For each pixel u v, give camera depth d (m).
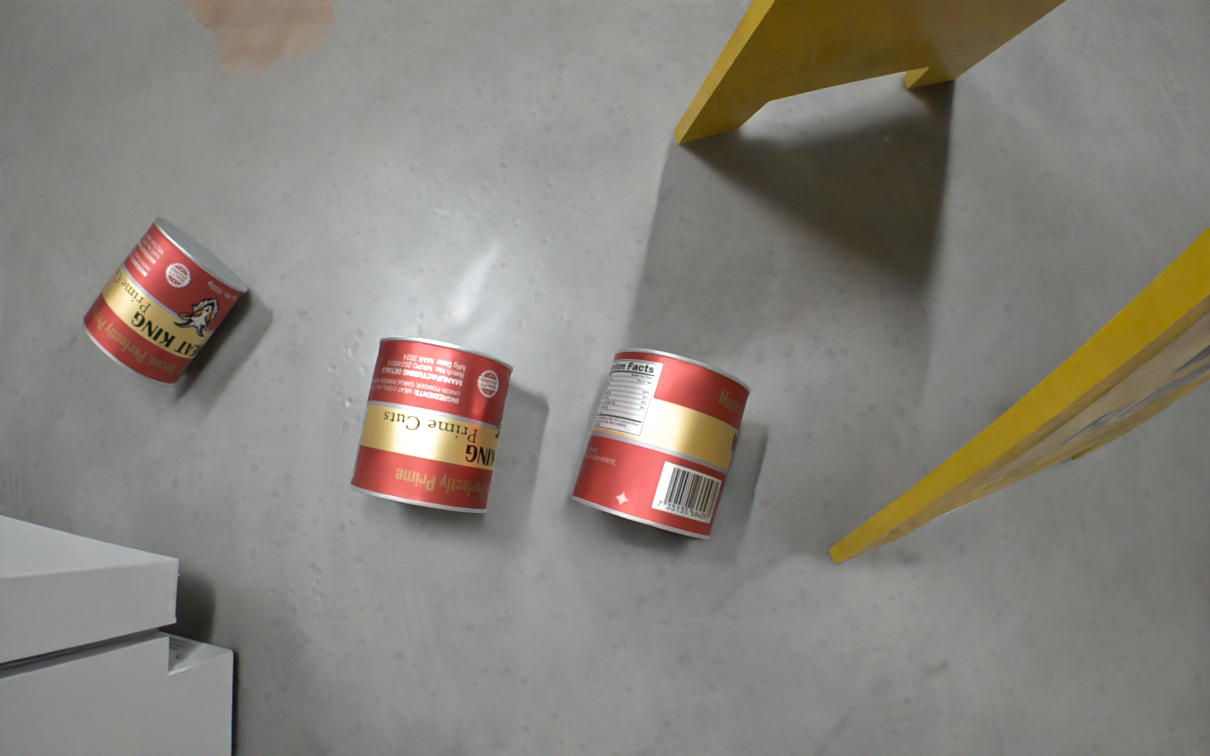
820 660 0.419
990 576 0.424
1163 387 0.239
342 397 0.461
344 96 0.509
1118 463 0.435
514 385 0.459
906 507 0.299
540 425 0.453
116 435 0.460
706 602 0.428
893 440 0.445
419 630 0.429
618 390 0.377
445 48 0.515
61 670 0.247
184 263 0.395
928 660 0.415
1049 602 0.419
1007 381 0.450
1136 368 0.161
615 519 0.440
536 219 0.482
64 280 0.489
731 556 0.434
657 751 0.410
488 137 0.496
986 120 0.491
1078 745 0.397
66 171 0.512
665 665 0.421
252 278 0.481
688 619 0.427
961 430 0.444
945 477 0.256
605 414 0.380
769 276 0.469
